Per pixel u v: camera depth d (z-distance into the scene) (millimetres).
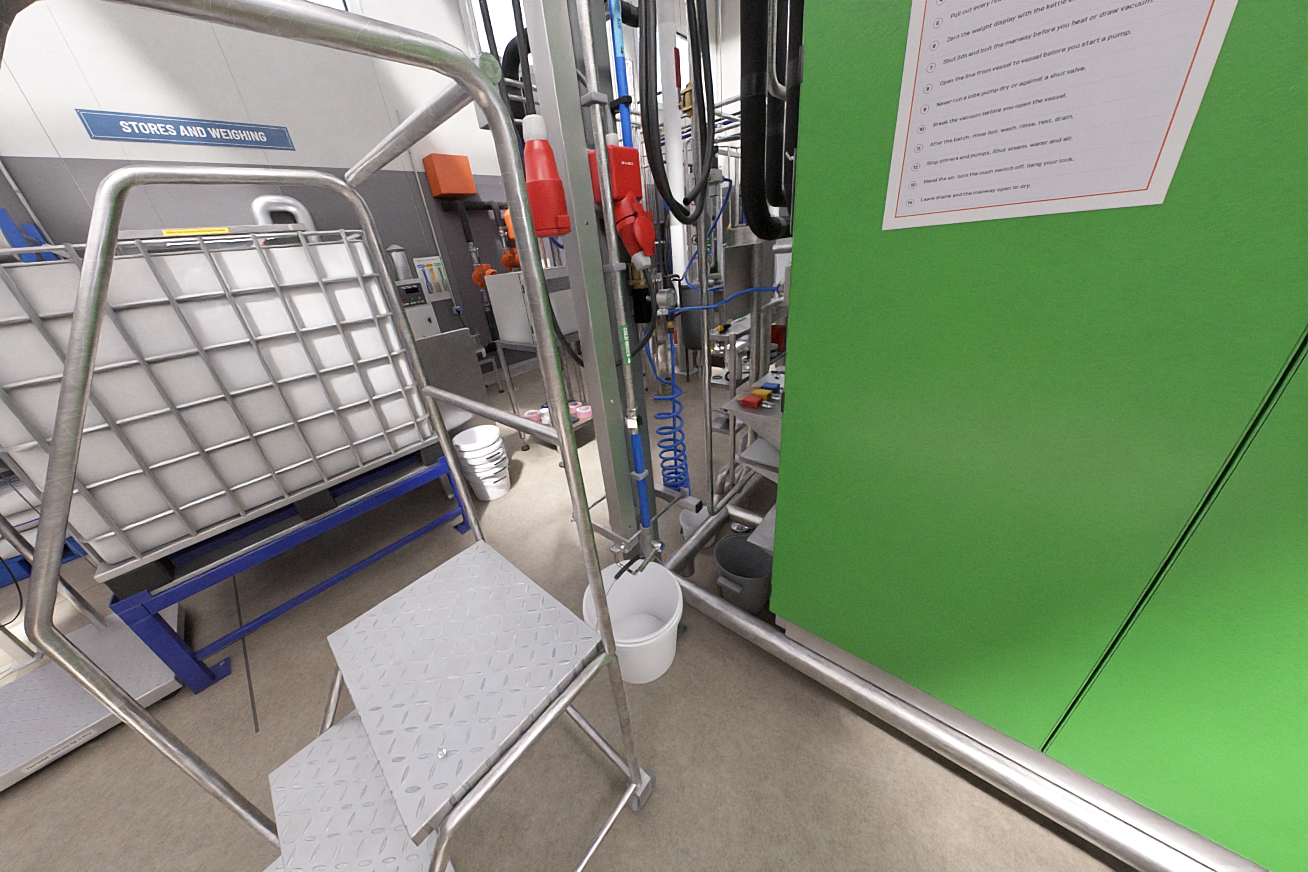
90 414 1169
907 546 798
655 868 917
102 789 1193
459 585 922
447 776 570
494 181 4525
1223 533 498
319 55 3205
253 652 1615
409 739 623
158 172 539
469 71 356
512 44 2094
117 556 1267
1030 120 478
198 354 1316
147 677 1454
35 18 2240
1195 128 403
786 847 922
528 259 444
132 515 1275
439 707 665
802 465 890
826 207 665
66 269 1085
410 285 3599
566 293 2566
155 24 2567
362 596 1843
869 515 828
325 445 1646
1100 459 554
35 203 2376
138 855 1035
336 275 1556
